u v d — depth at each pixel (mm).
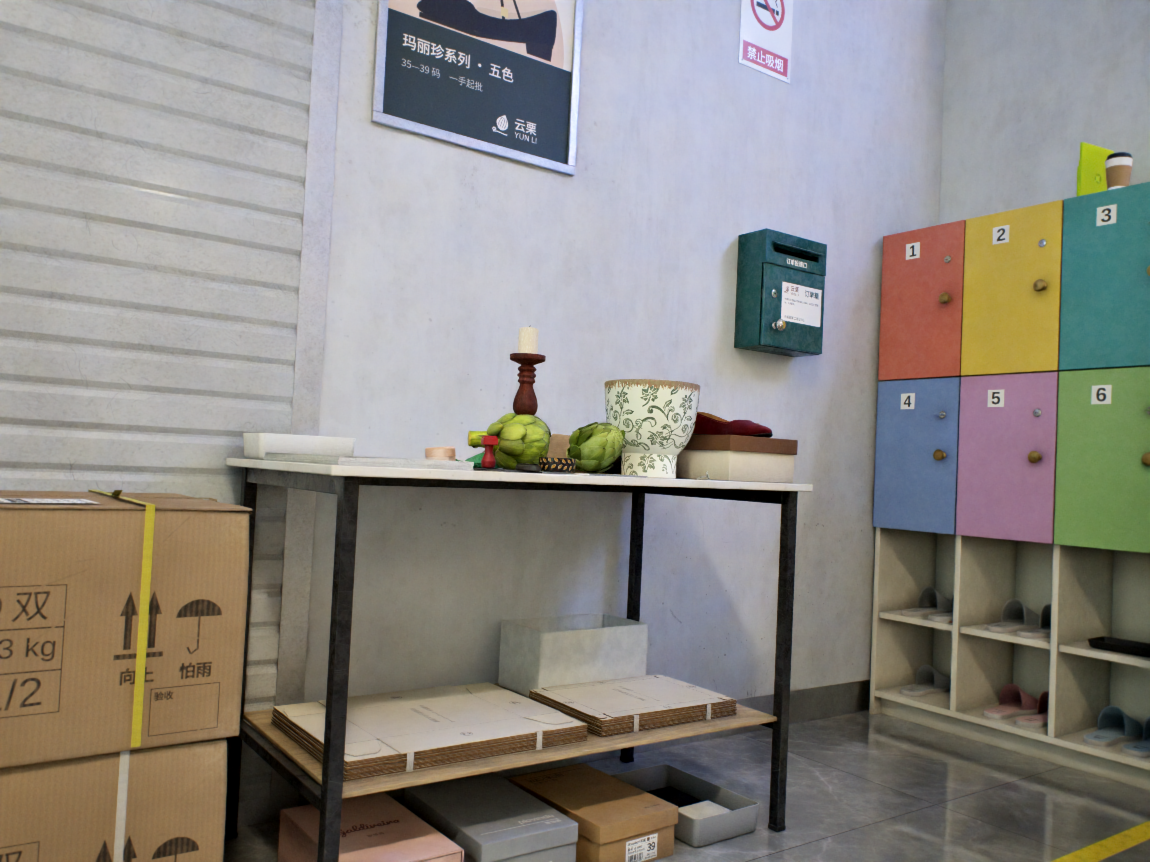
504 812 1707
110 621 1252
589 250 2374
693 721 1904
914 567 3110
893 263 2996
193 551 1316
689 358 2577
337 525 1410
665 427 1838
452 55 2136
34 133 1647
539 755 1637
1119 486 2397
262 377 1882
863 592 3027
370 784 1453
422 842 1555
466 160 2165
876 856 1857
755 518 2731
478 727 1673
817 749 2570
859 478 3015
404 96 2065
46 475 1660
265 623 1888
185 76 1799
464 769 1544
